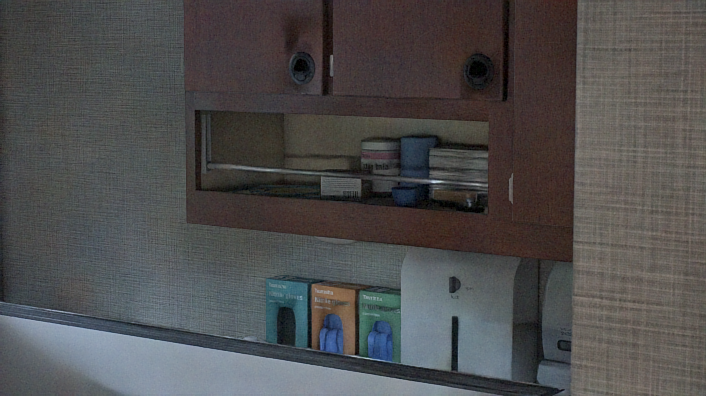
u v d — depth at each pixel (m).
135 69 3.659
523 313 2.982
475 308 2.997
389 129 3.210
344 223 2.923
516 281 2.950
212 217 3.129
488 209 2.723
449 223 2.777
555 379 2.897
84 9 3.746
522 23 2.623
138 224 3.701
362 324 3.222
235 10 3.013
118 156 3.721
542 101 2.613
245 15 2.999
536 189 2.636
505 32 2.655
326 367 2.466
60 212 3.866
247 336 3.520
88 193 3.797
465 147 3.041
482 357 2.998
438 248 2.798
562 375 2.889
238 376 2.580
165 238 3.650
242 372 2.574
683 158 0.952
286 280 3.344
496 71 2.663
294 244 3.409
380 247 3.265
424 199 3.079
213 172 3.195
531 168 2.638
